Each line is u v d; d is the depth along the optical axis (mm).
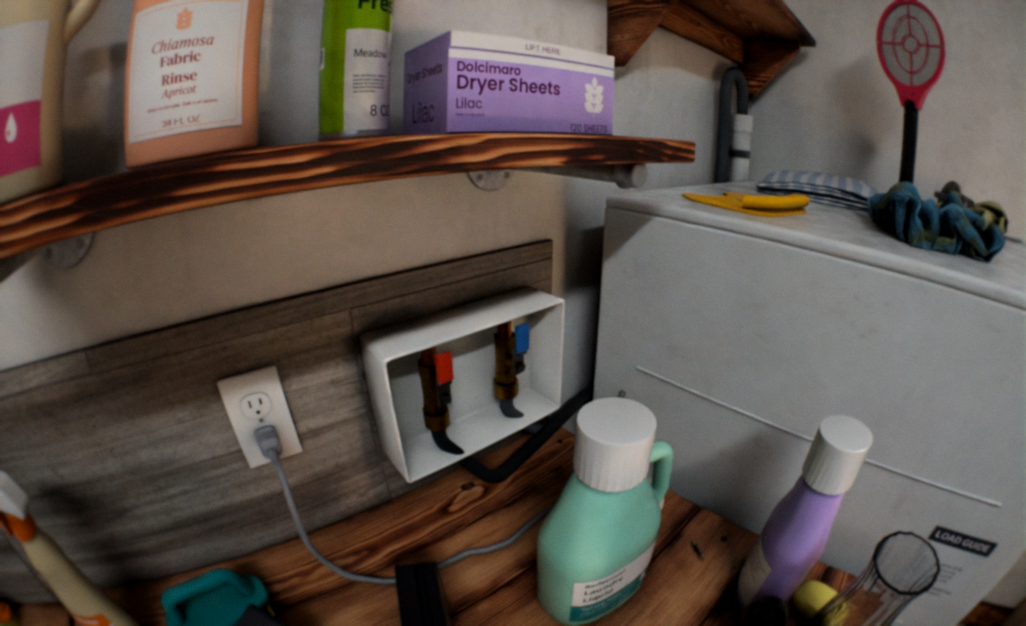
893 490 332
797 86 954
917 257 321
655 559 424
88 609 99
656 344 563
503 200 554
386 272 459
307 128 359
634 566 336
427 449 495
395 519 469
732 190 713
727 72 850
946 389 289
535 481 563
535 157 268
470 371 555
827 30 847
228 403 330
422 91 321
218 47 170
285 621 279
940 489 285
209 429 320
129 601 189
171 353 287
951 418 283
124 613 142
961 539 251
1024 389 215
